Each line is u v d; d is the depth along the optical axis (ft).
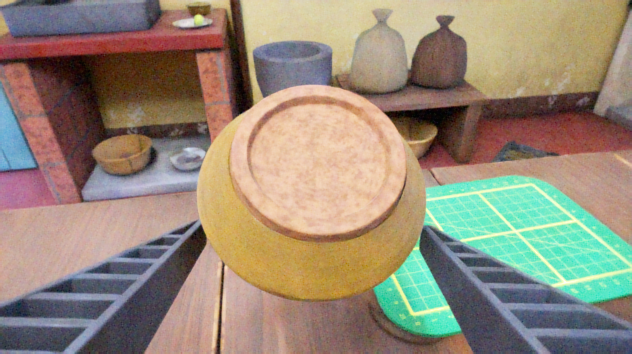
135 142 6.270
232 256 0.383
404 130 7.017
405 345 0.711
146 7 4.718
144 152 5.796
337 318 0.760
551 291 0.300
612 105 7.645
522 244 0.911
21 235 0.975
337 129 0.412
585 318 0.271
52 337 0.231
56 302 0.261
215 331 0.743
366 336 0.727
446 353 0.697
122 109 6.543
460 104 5.770
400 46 5.658
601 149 6.687
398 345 0.711
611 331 0.243
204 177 0.417
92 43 4.468
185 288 0.828
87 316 0.264
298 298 0.379
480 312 0.293
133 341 0.272
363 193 0.379
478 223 0.975
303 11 6.191
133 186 5.637
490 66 7.177
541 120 7.658
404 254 0.404
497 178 1.140
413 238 0.411
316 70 5.393
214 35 4.628
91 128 6.104
